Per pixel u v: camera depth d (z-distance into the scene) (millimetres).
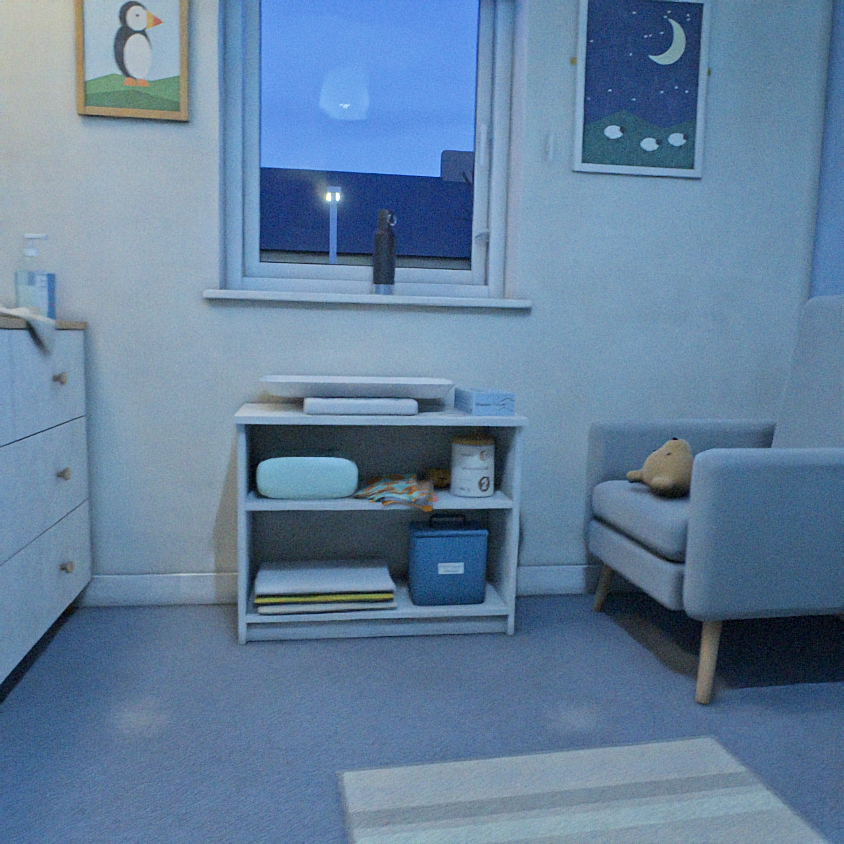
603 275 2366
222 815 1297
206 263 2184
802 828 1289
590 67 2269
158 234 2154
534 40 2240
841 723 1665
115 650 1950
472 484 2104
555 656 1988
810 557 1709
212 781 1394
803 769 1481
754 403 2501
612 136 2306
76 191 2106
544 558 2460
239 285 2359
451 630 2113
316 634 2056
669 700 1757
